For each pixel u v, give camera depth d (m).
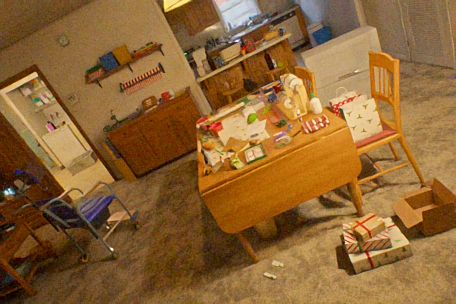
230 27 7.595
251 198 1.937
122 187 4.795
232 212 1.964
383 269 1.771
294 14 7.028
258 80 4.777
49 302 2.997
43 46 4.300
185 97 4.318
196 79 4.695
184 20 7.147
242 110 2.765
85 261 3.329
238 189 1.902
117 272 2.920
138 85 4.497
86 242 3.740
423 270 1.666
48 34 4.248
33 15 3.445
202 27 7.240
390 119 3.065
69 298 2.906
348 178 1.947
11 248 3.211
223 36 7.647
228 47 4.525
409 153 2.080
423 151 2.460
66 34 4.269
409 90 3.386
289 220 2.472
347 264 1.903
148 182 4.494
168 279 2.517
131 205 4.075
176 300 2.281
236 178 1.885
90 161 6.776
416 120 2.857
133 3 4.200
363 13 4.530
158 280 2.560
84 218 2.903
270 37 4.573
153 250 2.965
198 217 3.107
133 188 4.555
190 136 4.528
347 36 3.424
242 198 1.930
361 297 1.691
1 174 4.956
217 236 2.710
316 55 3.384
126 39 4.365
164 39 4.411
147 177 4.685
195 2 7.024
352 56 3.355
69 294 2.962
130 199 4.258
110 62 4.328
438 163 2.279
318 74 3.484
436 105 2.919
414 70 3.743
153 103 4.572
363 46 3.297
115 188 4.899
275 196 1.948
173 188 3.947
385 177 2.402
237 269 2.274
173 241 2.945
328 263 1.970
